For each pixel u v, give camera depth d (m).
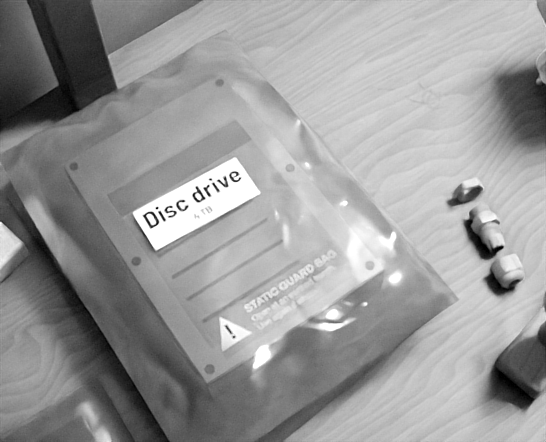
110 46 0.596
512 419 0.447
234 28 0.586
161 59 0.575
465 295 0.484
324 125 0.544
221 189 0.449
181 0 0.609
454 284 0.488
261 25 0.586
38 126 0.551
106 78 0.541
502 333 0.472
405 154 0.532
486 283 0.487
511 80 0.558
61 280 0.496
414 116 0.545
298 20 0.588
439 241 0.501
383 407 0.454
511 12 0.587
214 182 0.452
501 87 0.555
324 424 0.450
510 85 0.556
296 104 0.553
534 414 0.448
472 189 0.515
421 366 0.464
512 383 0.457
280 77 0.564
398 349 0.470
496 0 0.593
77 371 0.468
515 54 0.569
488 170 0.524
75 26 0.491
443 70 0.563
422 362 0.465
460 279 0.489
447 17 0.586
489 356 0.465
